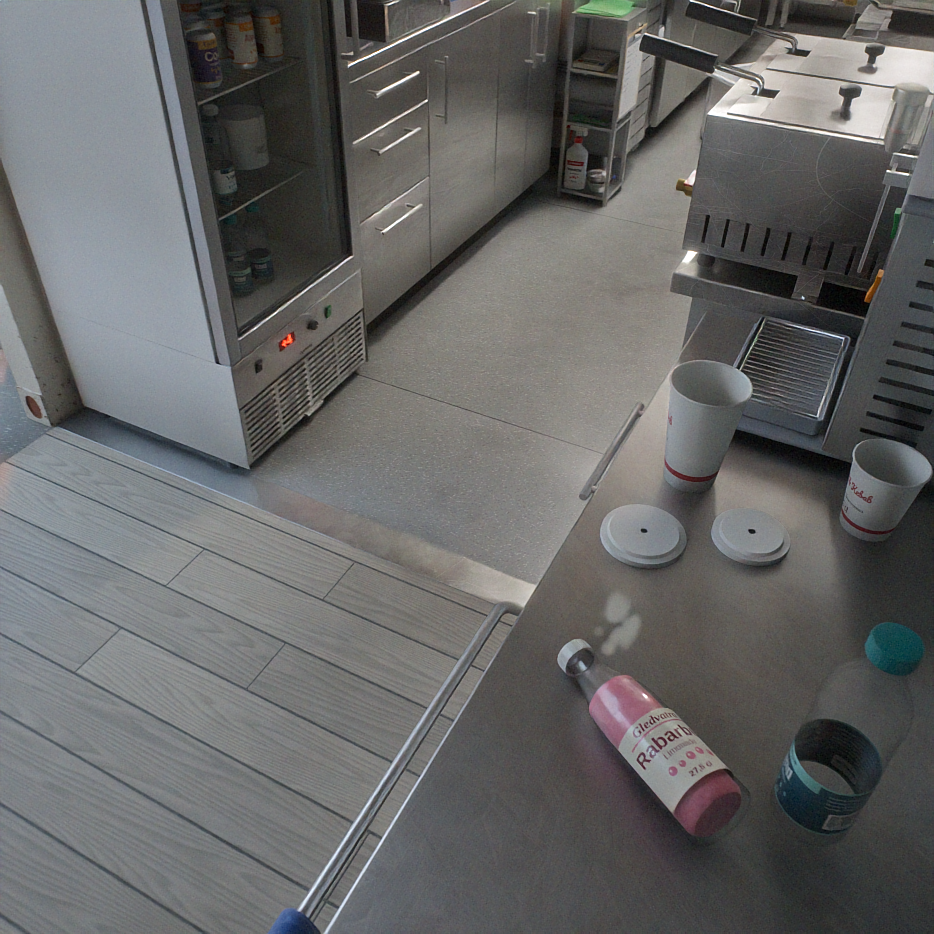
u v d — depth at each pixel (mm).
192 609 2030
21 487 2344
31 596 2054
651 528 956
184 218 1922
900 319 915
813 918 654
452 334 2960
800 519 985
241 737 1776
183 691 1858
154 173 1885
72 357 2458
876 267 1379
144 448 2473
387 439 2521
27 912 1510
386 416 2605
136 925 1496
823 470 1051
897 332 924
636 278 3278
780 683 815
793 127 1325
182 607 2034
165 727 1791
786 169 1358
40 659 1917
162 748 1755
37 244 2230
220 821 1640
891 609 886
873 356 952
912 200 855
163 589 2076
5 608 2025
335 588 2085
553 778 739
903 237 867
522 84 3265
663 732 699
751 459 1065
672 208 3760
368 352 2869
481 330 2982
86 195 2031
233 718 1809
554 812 716
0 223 2188
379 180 2584
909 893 669
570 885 671
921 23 2330
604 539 948
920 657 566
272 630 1986
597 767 747
